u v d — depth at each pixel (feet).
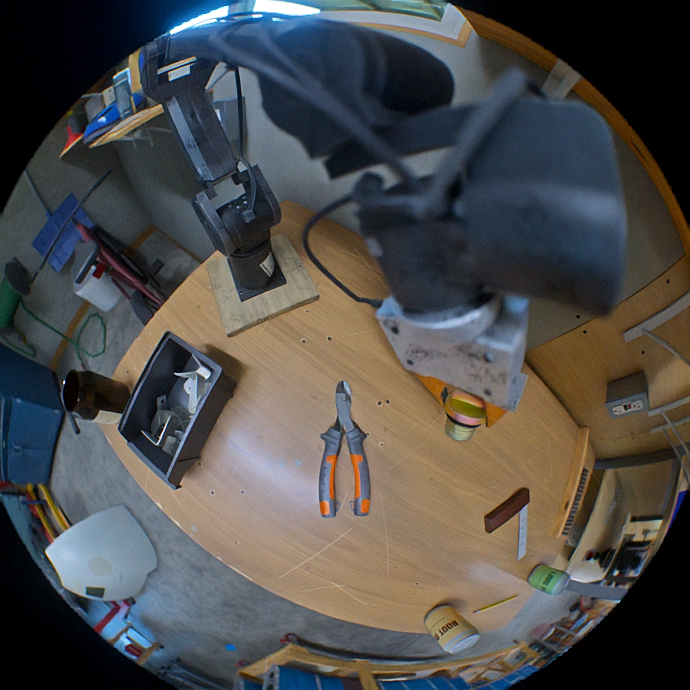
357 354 1.153
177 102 0.264
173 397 0.946
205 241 3.165
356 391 1.098
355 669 1.374
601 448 1.146
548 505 1.012
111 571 1.092
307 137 0.193
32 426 1.379
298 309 1.182
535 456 1.115
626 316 0.507
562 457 1.139
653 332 0.353
